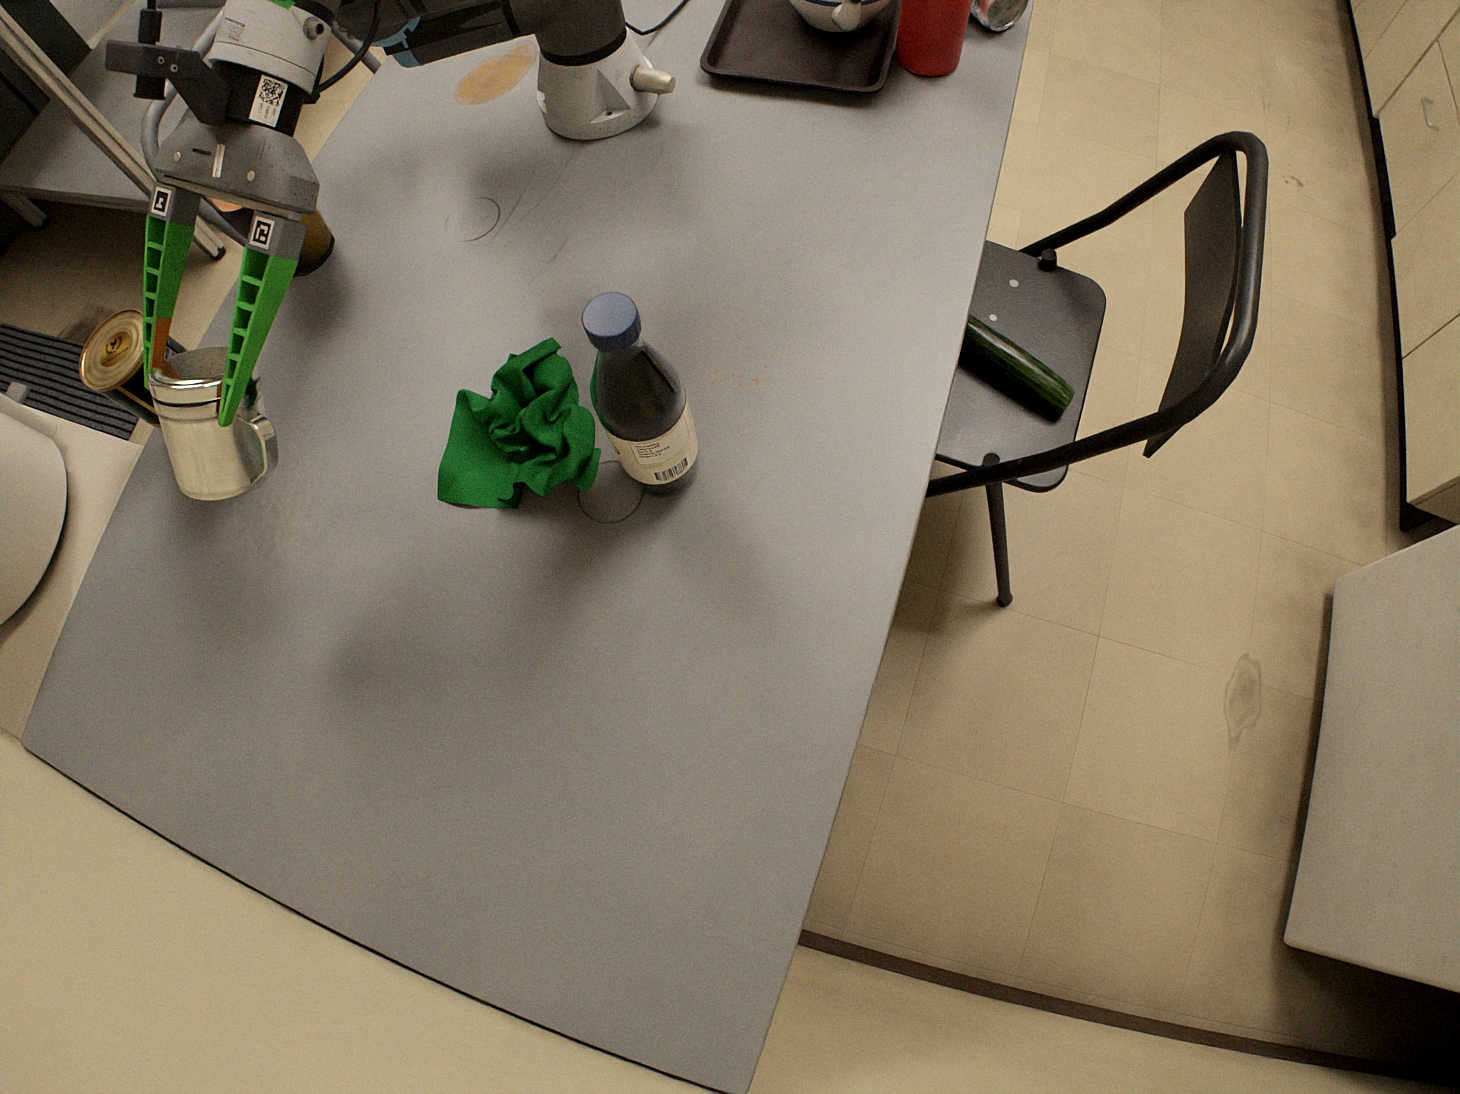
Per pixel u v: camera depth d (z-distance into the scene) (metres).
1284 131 1.613
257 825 0.544
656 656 0.568
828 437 0.611
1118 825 1.193
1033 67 1.687
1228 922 1.131
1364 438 1.365
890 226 0.669
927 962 1.151
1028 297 0.967
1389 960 0.828
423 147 0.735
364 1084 0.341
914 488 0.595
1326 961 1.095
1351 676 1.120
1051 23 1.739
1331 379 1.406
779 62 0.737
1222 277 0.668
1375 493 1.330
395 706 0.566
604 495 0.606
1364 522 1.315
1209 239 0.720
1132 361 1.435
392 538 0.606
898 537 0.584
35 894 0.360
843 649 0.562
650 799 0.539
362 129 0.752
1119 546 1.329
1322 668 1.242
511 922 0.517
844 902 1.187
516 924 0.517
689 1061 0.485
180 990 0.347
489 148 0.727
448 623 0.583
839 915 1.181
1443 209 1.206
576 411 0.607
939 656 1.292
